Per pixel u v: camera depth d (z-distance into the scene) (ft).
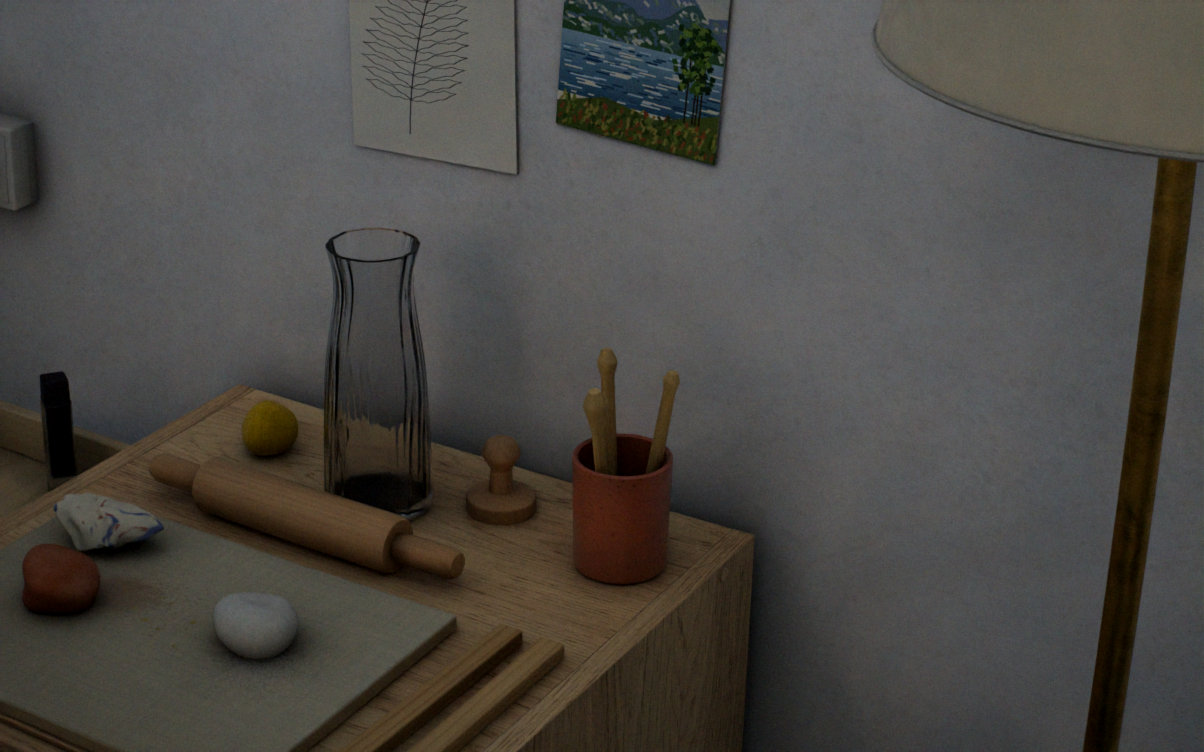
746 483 5.433
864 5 4.931
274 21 5.723
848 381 5.218
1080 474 5.000
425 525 5.354
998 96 3.546
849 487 5.297
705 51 5.140
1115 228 4.797
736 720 5.510
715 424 5.427
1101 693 4.327
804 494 5.363
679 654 5.115
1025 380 5.000
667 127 5.245
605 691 4.797
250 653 4.626
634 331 5.462
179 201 6.055
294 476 5.556
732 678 5.432
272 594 4.932
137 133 6.061
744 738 5.659
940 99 3.635
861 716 5.468
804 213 5.148
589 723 4.755
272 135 5.831
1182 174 3.962
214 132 5.925
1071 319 4.906
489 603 5.024
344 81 5.668
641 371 5.485
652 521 5.089
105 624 4.763
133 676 4.575
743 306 5.295
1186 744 5.060
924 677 5.349
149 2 5.909
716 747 5.428
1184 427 4.847
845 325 5.180
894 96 4.959
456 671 4.675
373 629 4.817
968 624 5.248
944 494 5.181
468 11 5.417
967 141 4.906
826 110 5.048
